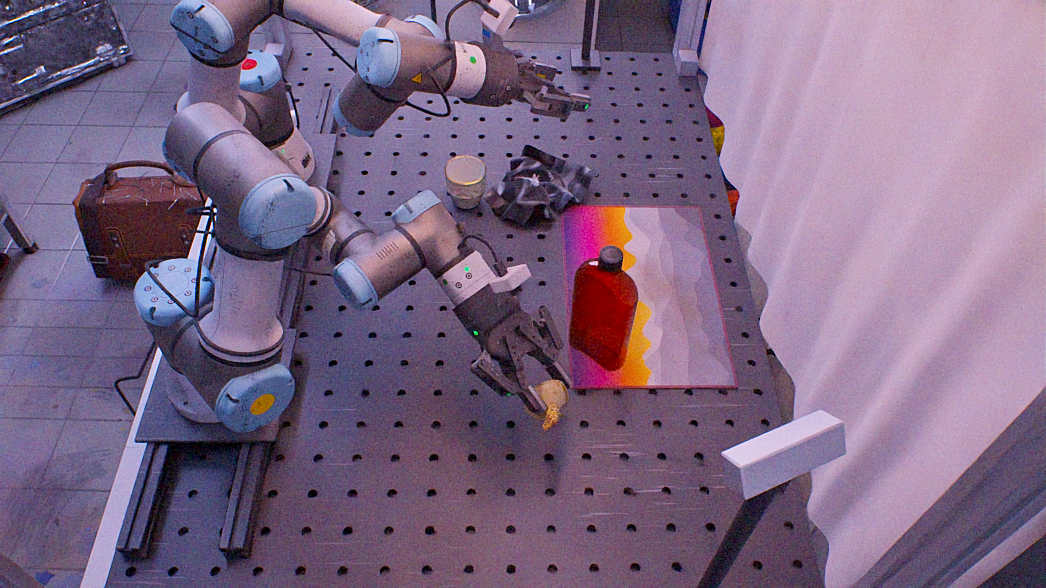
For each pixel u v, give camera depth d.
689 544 1.003
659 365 1.169
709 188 1.417
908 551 0.693
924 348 0.749
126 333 2.272
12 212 2.325
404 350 1.172
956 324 0.697
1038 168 0.603
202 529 0.989
